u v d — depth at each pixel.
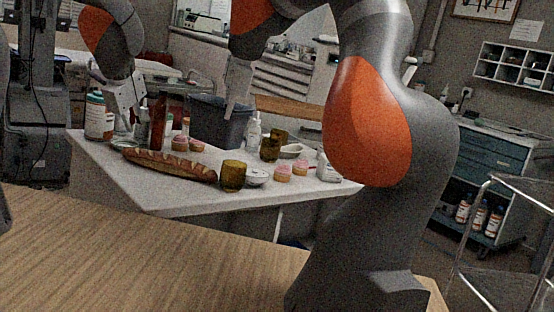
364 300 0.735
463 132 3.263
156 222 1.083
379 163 0.678
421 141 0.681
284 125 2.897
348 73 0.730
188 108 6.167
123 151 1.444
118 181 1.274
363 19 0.775
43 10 2.831
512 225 3.183
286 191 1.464
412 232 0.753
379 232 0.747
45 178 2.981
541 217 3.384
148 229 1.043
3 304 0.717
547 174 3.265
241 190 1.394
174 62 6.425
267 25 1.204
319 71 4.261
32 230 0.942
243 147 1.863
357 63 0.730
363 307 0.735
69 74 3.819
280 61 4.685
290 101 3.373
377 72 0.710
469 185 3.740
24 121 2.813
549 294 1.905
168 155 1.413
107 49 1.204
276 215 1.500
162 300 0.805
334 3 0.835
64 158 3.001
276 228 1.509
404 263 0.761
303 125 2.904
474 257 3.258
